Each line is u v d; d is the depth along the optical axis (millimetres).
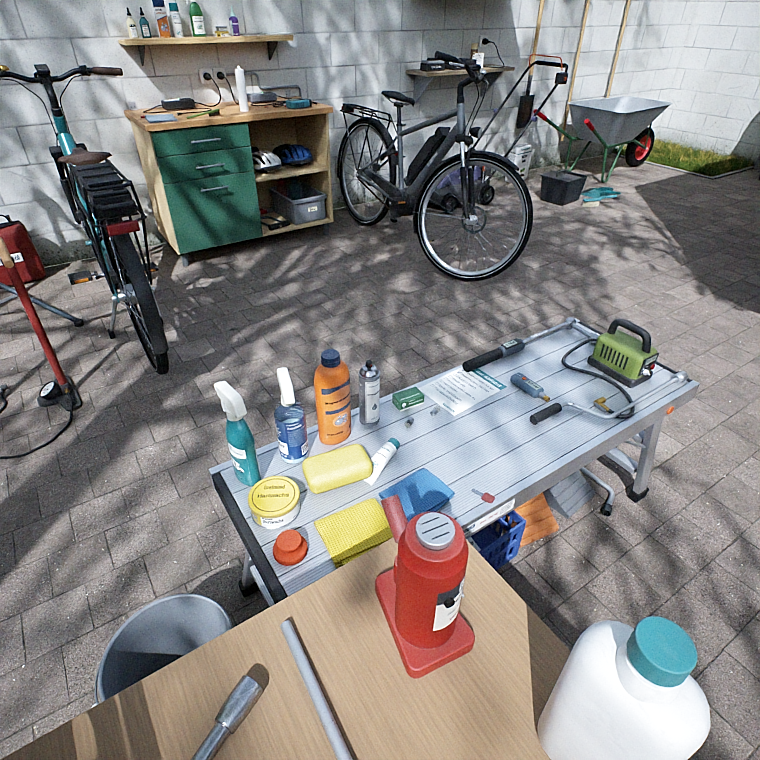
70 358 2424
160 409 2129
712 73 5428
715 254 3496
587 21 4656
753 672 1312
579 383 1470
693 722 377
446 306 2867
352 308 2838
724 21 5197
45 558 1560
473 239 3676
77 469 1854
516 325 2707
